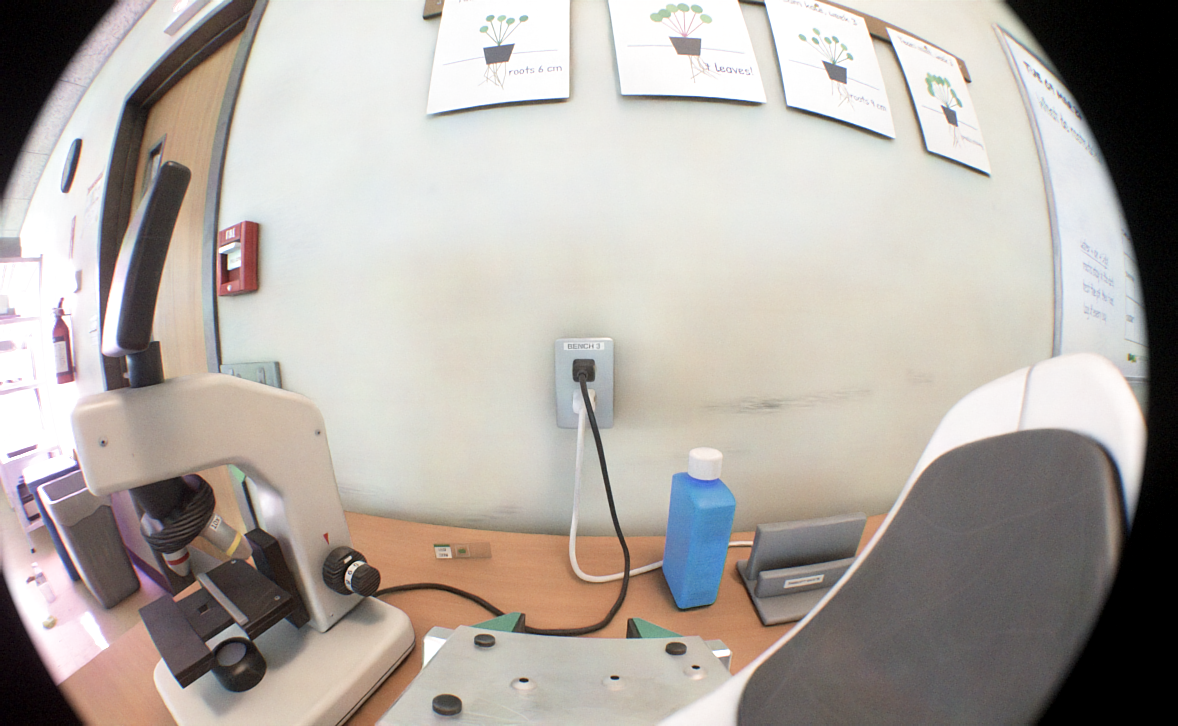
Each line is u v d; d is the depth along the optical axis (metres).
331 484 0.262
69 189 0.608
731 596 0.340
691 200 0.435
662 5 0.359
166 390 0.136
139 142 0.617
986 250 0.361
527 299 0.485
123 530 0.890
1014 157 0.293
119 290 0.096
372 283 0.505
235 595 0.178
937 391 0.428
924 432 0.443
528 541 0.479
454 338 0.506
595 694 0.061
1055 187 0.259
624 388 0.492
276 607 0.180
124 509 0.834
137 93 0.486
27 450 0.632
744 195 0.423
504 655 0.078
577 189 0.450
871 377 0.444
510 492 0.541
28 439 0.674
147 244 0.094
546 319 0.487
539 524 0.546
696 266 0.451
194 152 0.614
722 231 0.438
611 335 0.481
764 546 0.335
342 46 0.428
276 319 0.539
